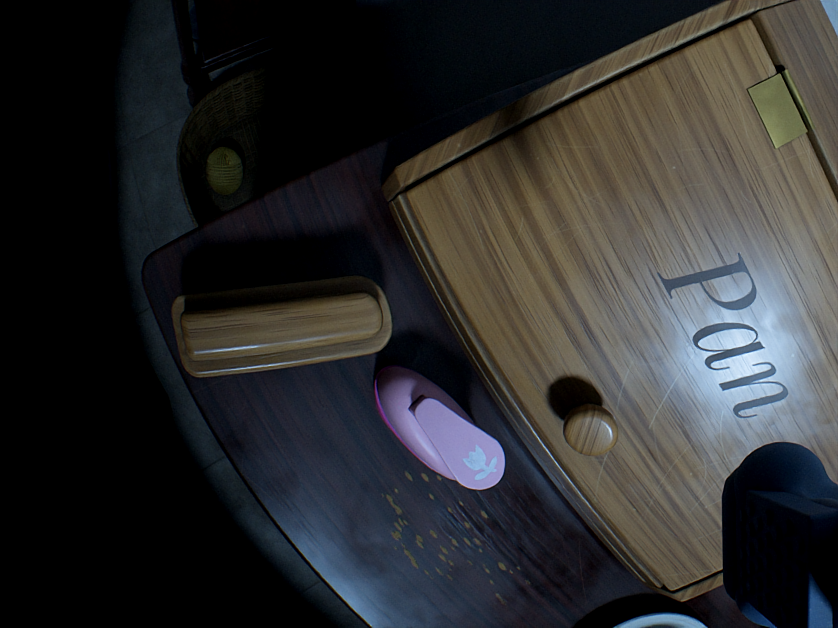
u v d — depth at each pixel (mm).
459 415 231
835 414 287
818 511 69
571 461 253
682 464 266
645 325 265
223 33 642
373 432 221
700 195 273
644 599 288
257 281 200
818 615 60
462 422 217
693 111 274
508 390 258
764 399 277
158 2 648
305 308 181
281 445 178
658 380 265
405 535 207
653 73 270
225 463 551
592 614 259
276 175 783
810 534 65
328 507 183
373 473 211
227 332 148
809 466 92
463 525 234
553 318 255
